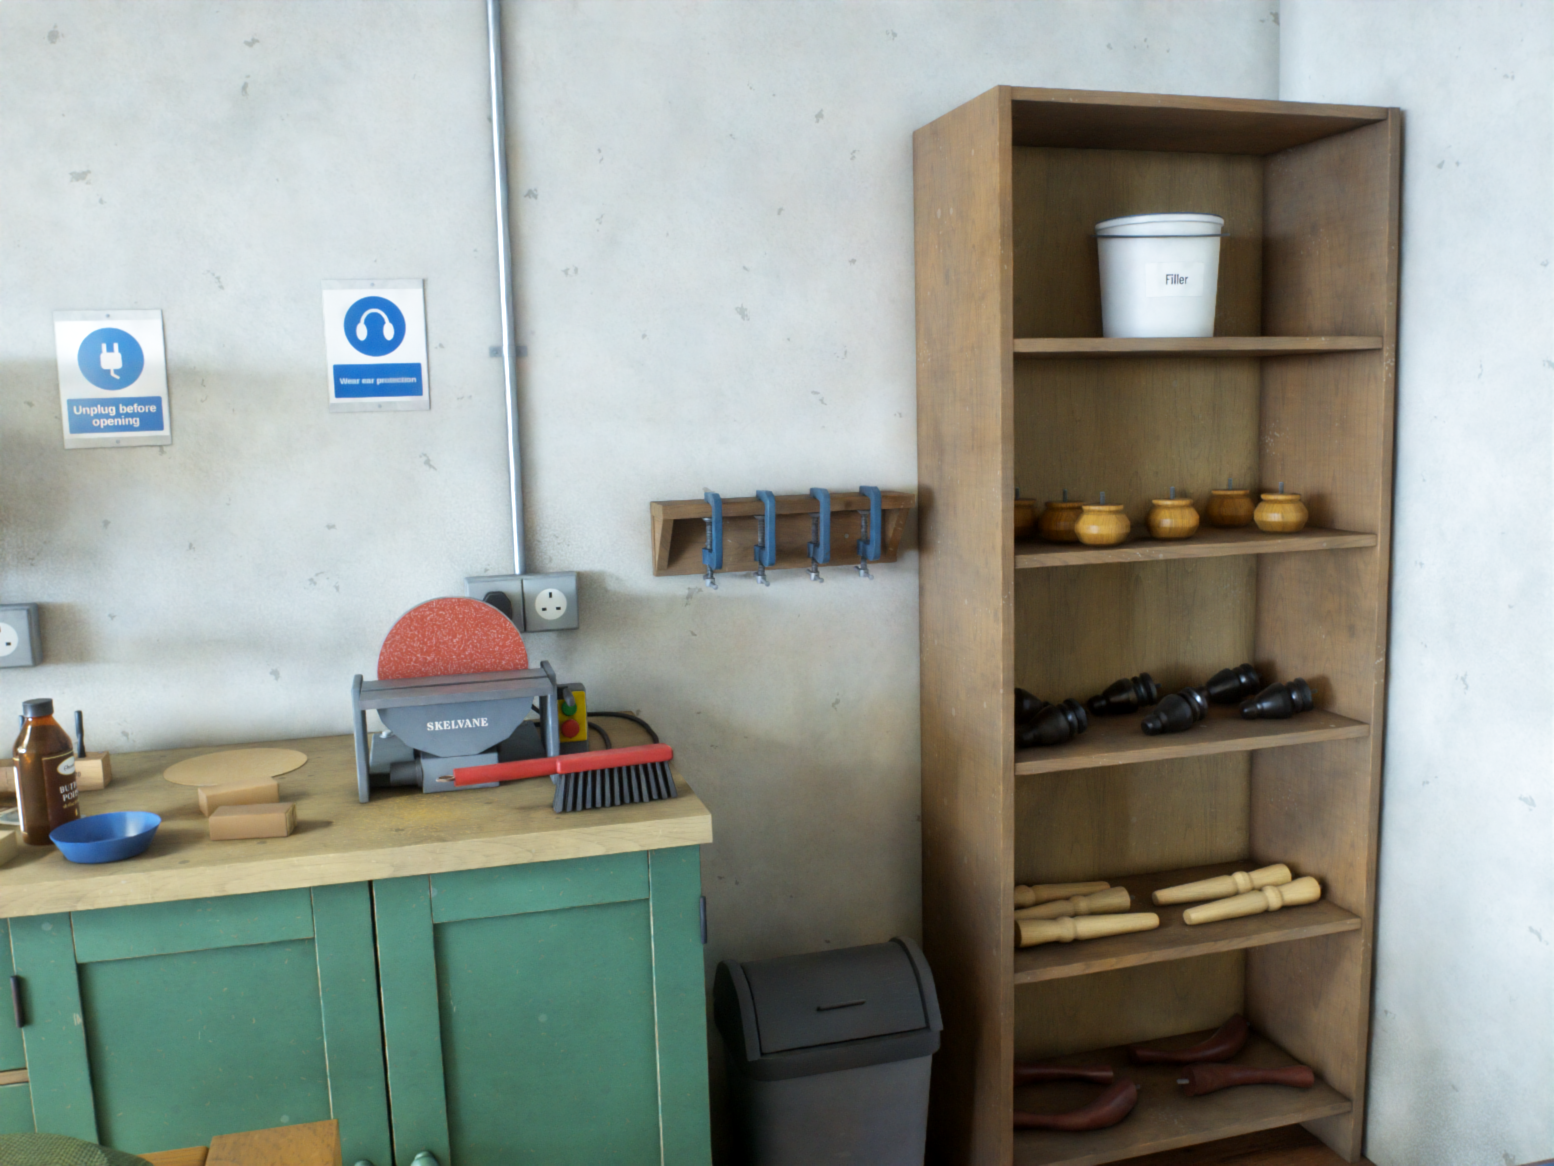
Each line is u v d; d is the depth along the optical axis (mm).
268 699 2040
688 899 1638
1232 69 2344
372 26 1958
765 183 2146
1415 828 2160
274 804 1591
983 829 2092
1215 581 2450
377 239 1999
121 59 1873
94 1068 1481
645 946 1639
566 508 2126
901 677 2318
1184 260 2076
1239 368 2408
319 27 1939
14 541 1915
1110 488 2368
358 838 1551
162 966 1488
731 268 2149
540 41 2025
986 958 2110
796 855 2307
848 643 2284
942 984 2304
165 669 1994
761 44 2116
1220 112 1995
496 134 2006
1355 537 2137
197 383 1956
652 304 2122
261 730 2043
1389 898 2229
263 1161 452
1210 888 2327
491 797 1706
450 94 2000
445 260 2029
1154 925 2211
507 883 1575
